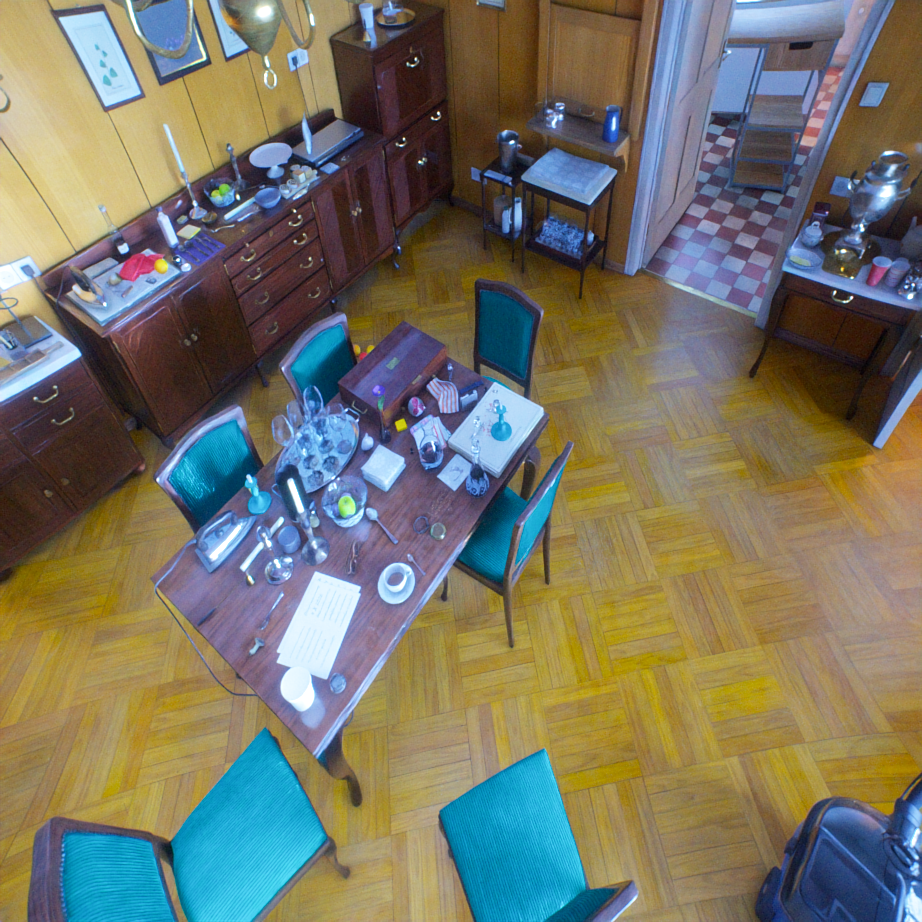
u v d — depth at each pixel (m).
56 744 2.813
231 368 3.850
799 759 2.603
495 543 2.704
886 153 3.216
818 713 2.710
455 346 4.325
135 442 3.900
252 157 3.959
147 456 3.823
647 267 4.774
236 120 3.890
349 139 4.193
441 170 5.148
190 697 2.885
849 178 3.483
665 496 3.447
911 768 2.596
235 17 1.400
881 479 3.448
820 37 4.620
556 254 4.552
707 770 2.586
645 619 3.006
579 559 3.226
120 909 1.714
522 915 1.894
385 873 2.419
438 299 4.667
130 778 2.695
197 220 3.711
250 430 3.918
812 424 3.715
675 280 4.654
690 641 2.928
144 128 3.462
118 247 3.437
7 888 2.545
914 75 3.168
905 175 3.177
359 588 2.292
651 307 4.474
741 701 2.750
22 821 2.660
